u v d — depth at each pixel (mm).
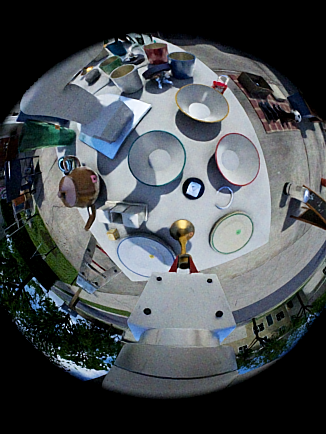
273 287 1763
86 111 112
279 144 596
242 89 387
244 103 503
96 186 266
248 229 305
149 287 91
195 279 103
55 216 1416
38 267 2431
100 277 710
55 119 147
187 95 157
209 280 96
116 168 293
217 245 343
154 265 409
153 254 384
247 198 282
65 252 1844
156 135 205
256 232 323
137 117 214
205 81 136
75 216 1321
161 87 168
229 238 332
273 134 569
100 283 670
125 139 249
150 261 402
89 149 270
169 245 382
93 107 117
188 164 270
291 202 834
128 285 1863
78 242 1554
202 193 286
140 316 55
